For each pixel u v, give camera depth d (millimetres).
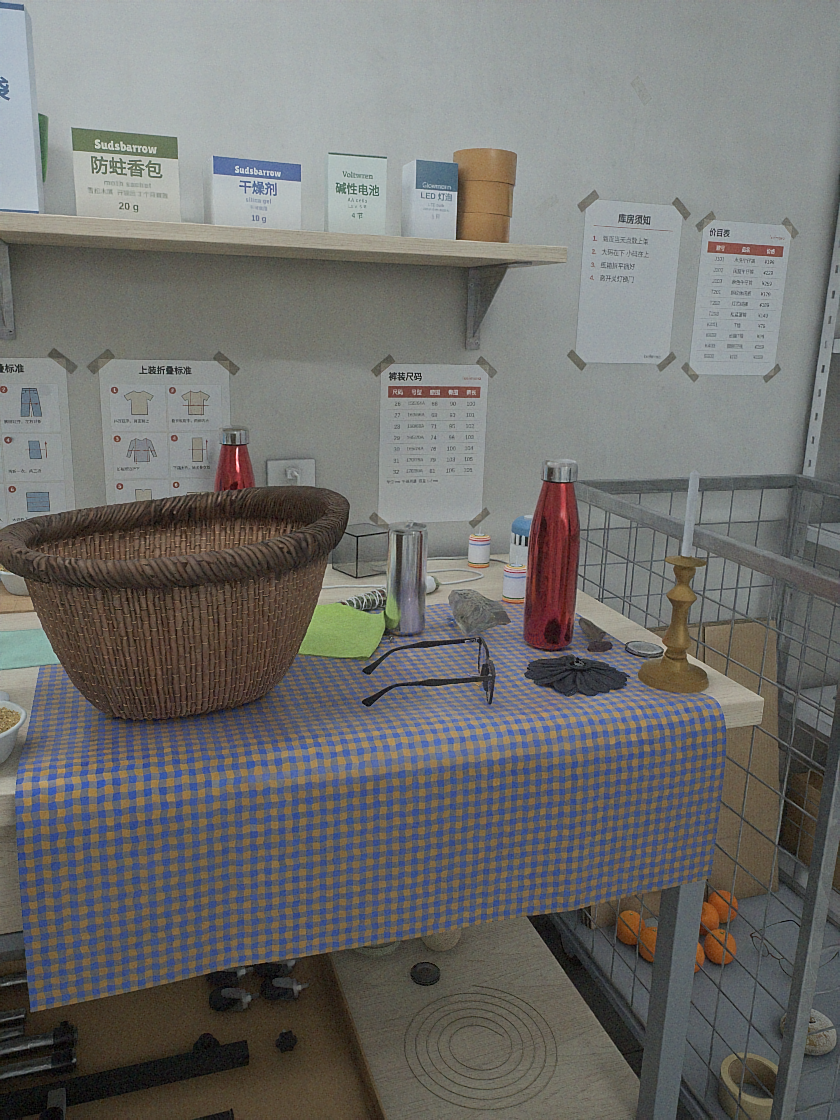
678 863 1092
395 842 957
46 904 849
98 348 1456
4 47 1162
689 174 1712
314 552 947
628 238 1704
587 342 1730
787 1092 1212
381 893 967
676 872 1094
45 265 1402
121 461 1510
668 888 1205
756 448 1918
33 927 850
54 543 1029
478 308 1616
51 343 1432
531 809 1003
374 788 939
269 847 913
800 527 1965
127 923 880
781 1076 1219
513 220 1624
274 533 1142
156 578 853
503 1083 1361
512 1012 1500
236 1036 1428
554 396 1737
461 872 994
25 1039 1375
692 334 1799
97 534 1077
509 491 1756
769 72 1713
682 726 1056
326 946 962
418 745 960
